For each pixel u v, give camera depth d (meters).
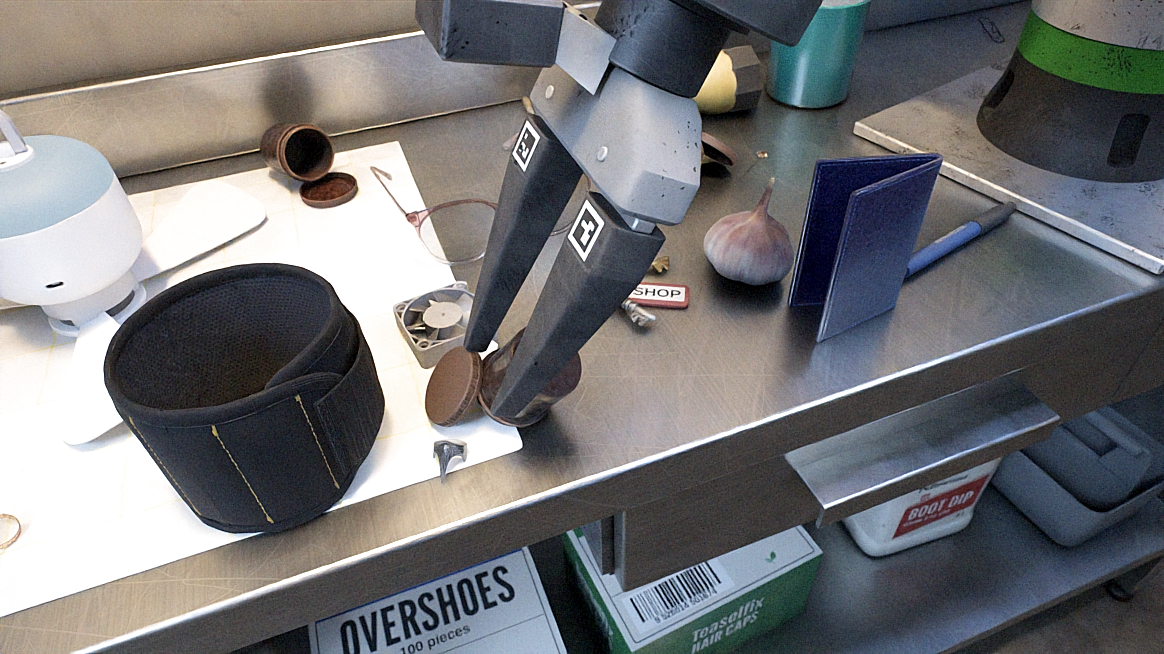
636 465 0.381
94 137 0.591
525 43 0.251
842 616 1.031
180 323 0.366
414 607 0.893
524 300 0.482
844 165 0.400
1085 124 0.535
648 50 0.270
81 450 0.398
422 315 0.467
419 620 0.880
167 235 0.525
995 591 1.051
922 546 1.108
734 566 0.920
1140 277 0.479
